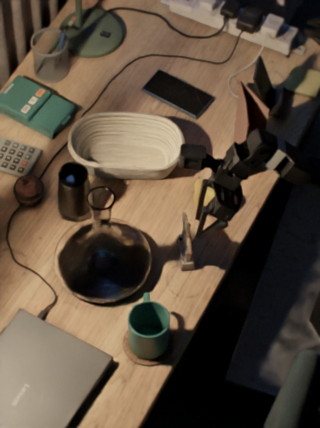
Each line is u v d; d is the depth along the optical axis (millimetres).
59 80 2767
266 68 2803
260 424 2857
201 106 2723
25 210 2567
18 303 2438
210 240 2531
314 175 2178
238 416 2867
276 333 2607
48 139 2676
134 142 2662
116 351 2379
